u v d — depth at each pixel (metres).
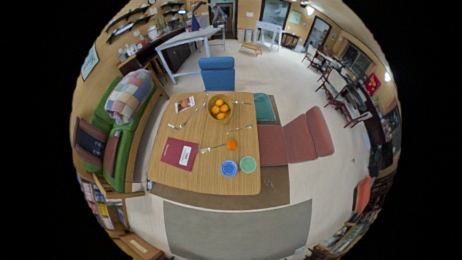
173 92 1.297
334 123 1.147
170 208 0.615
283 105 1.225
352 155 0.866
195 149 0.527
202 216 0.623
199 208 0.662
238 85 1.368
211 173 0.483
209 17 1.837
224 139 0.575
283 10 1.847
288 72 1.690
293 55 2.376
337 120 1.185
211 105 0.657
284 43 2.434
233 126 0.617
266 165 0.802
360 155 0.851
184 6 1.094
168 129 0.590
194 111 0.659
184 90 1.311
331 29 1.149
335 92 1.079
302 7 0.894
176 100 0.714
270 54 2.118
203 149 0.539
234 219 0.628
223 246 0.470
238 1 1.294
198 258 0.335
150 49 0.908
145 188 0.662
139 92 0.577
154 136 0.954
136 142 0.664
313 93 1.437
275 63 1.840
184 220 0.578
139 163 0.780
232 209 0.676
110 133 0.508
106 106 0.327
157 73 1.300
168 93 1.291
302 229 0.513
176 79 1.464
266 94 1.236
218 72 0.974
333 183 0.725
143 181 0.694
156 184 0.702
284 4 1.600
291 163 0.803
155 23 0.718
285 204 0.685
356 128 1.146
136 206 0.516
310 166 0.853
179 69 1.642
